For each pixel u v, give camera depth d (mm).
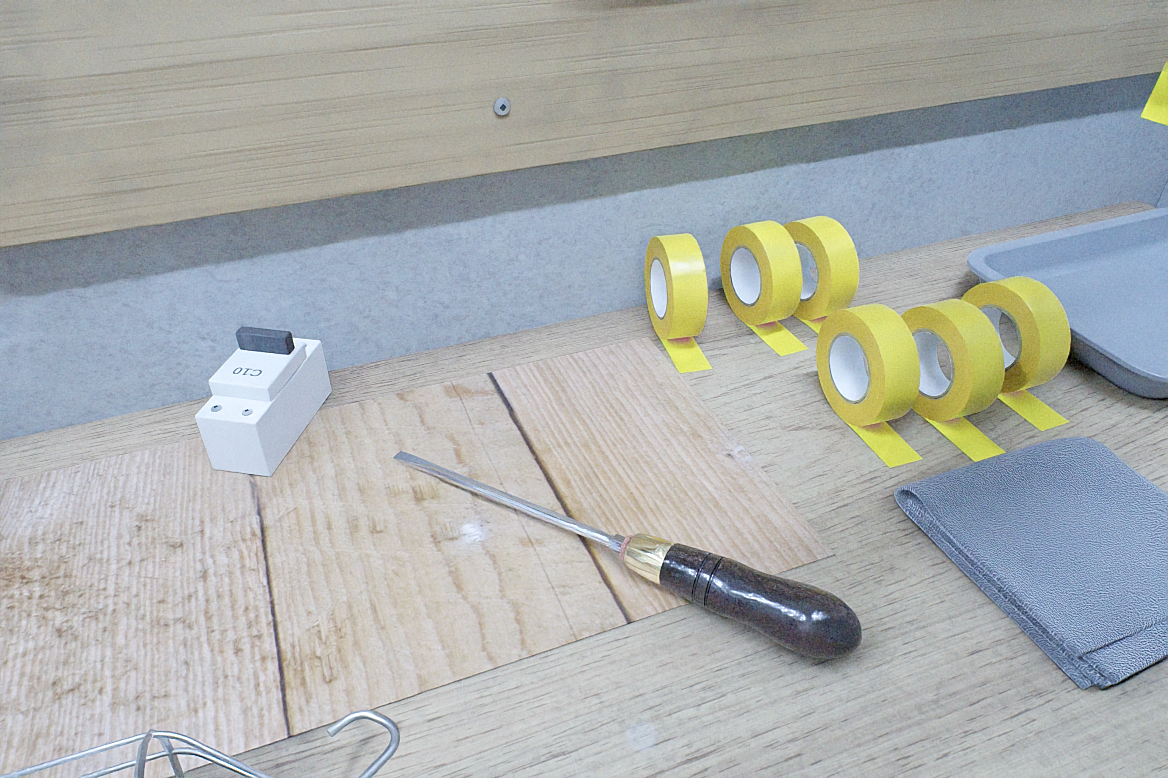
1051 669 372
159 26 402
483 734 347
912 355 467
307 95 444
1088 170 726
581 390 535
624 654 378
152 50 407
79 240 455
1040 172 705
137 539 432
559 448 490
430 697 361
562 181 543
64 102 405
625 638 385
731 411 520
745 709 356
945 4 562
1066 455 457
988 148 667
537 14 465
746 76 536
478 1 450
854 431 504
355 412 517
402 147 478
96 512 448
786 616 363
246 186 458
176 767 303
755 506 452
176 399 527
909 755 340
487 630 387
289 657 376
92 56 399
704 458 483
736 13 509
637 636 386
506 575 413
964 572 415
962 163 666
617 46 493
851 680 368
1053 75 633
